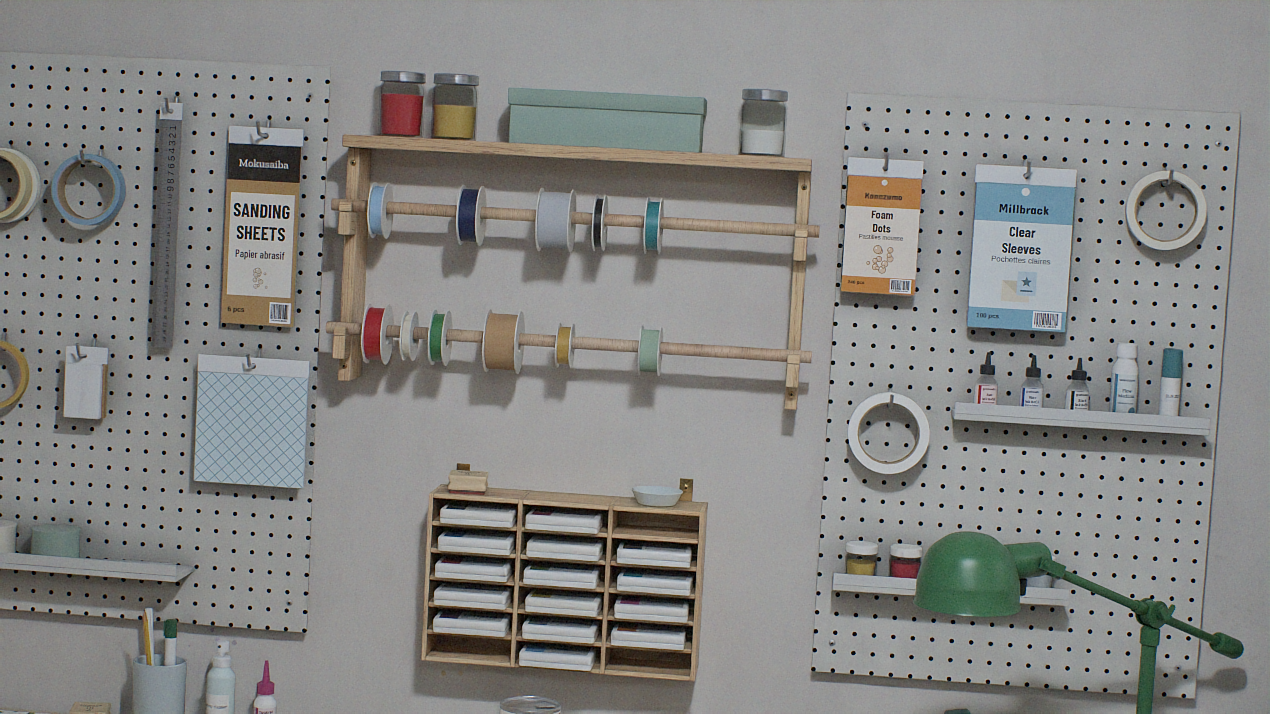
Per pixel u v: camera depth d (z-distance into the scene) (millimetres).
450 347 2703
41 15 2782
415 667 2801
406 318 2666
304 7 2747
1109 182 2642
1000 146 2652
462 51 2732
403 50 2739
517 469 2768
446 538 2681
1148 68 2650
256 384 2736
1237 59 2639
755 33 2694
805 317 2716
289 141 2724
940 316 2675
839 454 2701
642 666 2720
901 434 2692
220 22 2760
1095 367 2662
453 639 2785
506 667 2790
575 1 2713
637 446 2750
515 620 2696
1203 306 2643
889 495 2699
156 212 2737
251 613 2793
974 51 2669
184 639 2829
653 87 2712
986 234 2622
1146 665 2525
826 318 2713
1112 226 2646
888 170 2631
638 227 2640
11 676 2857
